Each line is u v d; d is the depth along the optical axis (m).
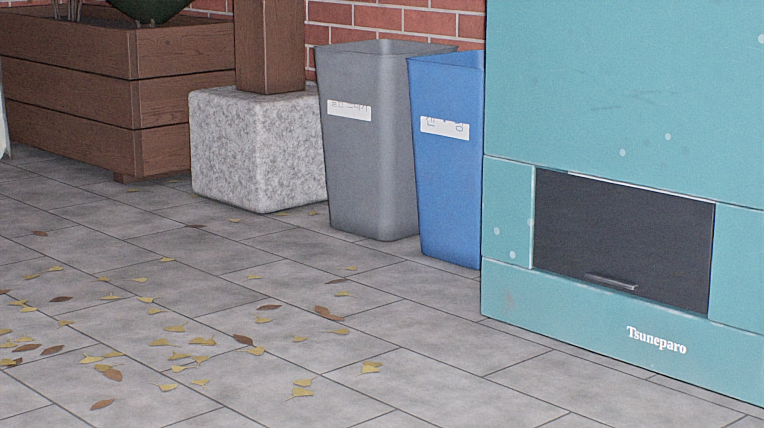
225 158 3.232
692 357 1.894
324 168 3.273
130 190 3.434
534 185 2.082
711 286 1.845
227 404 1.968
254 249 2.855
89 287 2.571
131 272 2.677
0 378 2.076
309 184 3.247
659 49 1.840
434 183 2.720
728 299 1.826
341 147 2.935
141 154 3.463
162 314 2.401
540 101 2.034
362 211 2.936
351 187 2.944
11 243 2.907
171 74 3.481
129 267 2.714
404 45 3.069
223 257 2.790
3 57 3.963
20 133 3.967
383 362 2.148
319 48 2.903
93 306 2.449
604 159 1.955
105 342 2.247
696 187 1.834
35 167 3.752
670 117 1.847
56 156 3.917
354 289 2.557
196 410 1.944
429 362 2.148
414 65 2.681
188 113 3.547
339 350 2.206
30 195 3.389
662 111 1.856
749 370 1.820
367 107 2.837
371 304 2.461
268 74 3.208
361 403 1.971
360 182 2.917
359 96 2.848
